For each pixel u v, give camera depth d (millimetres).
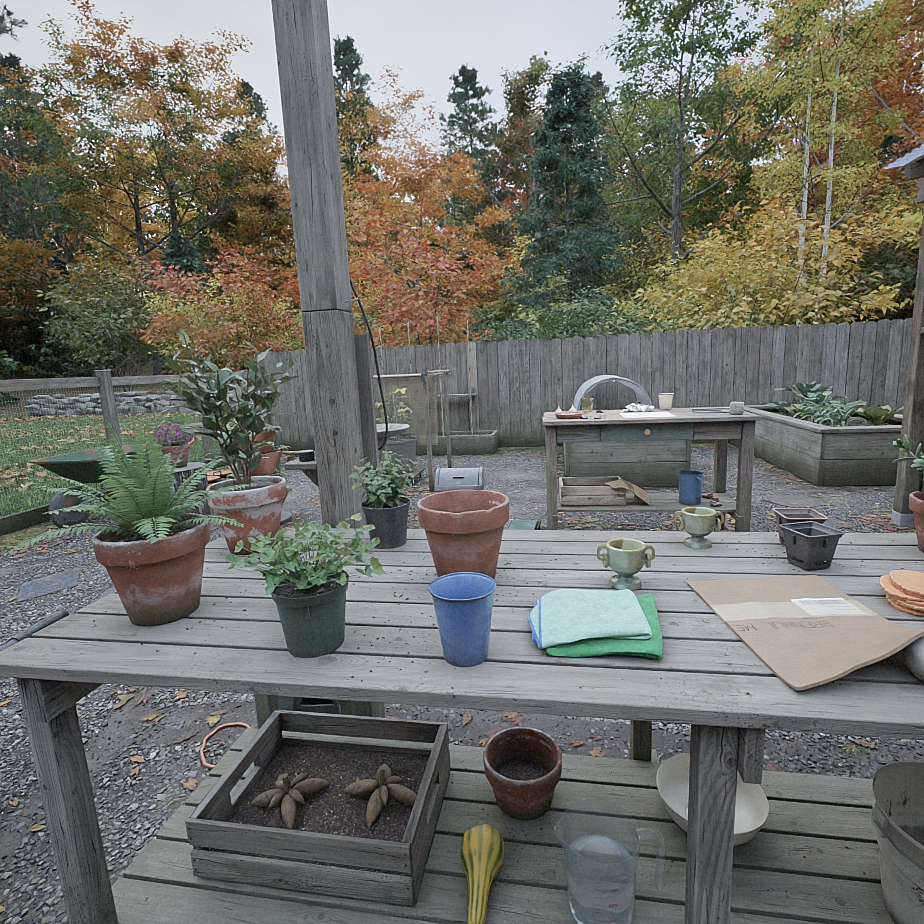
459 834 994
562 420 3119
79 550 3740
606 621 688
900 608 736
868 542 1000
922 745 1563
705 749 580
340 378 1192
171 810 1453
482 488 3439
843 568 887
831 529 891
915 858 738
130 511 765
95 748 1711
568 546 1054
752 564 922
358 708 1344
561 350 7115
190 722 1816
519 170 35945
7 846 1361
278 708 1336
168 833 1021
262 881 896
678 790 1046
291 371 7804
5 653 734
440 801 1041
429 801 957
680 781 1061
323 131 1104
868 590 803
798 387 6185
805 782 1071
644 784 1085
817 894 850
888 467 4437
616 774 1114
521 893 874
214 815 955
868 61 13532
